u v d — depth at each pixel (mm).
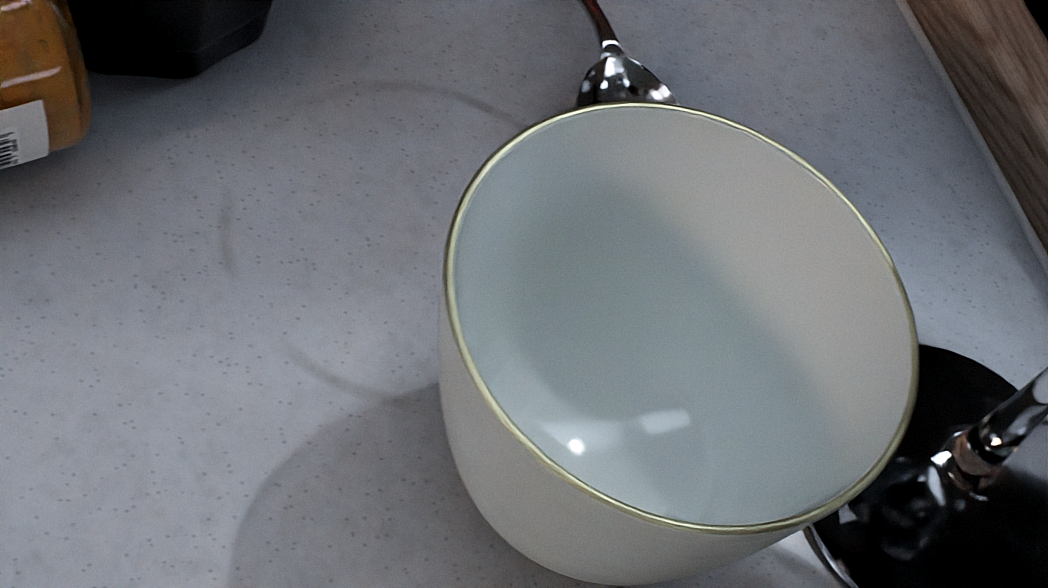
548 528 247
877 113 385
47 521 275
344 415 302
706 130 276
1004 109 378
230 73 341
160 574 275
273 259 317
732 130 275
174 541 279
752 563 306
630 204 289
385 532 290
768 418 292
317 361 307
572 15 377
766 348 293
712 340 302
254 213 322
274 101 339
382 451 300
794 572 308
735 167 280
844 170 371
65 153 318
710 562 247
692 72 376
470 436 247
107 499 280
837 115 381
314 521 288
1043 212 370
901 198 371
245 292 311
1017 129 375
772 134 372
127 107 329
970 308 358
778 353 291
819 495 254
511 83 360
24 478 278
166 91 334
